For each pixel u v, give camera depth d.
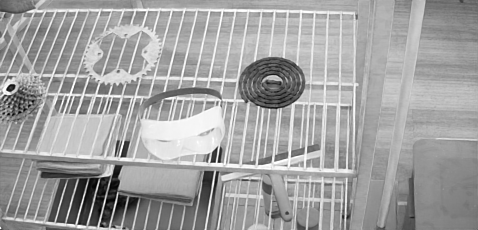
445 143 1.629
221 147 1.775
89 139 1.518
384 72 0.846
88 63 1.295
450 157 1.595
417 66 2.420
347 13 1.315
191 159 1.473
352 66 2.452
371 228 1.761
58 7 2.848
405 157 2.177
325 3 2.679
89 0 2.851
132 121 2.396
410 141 2.215
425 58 2.441
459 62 2.412
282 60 1.240
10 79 1.319
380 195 1.821
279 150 2.250
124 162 1.149
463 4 2.604
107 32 1.345
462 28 2.520
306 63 2.484
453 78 2.366
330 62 2.475
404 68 1.133
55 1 2.877
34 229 2.146
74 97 1.694
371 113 0.926
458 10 2.585
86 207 1.922
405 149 2.197
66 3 2.858
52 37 2.729
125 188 1.447
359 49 1.383
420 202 1.536
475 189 1.529
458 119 2.249
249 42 2.582
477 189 1.528
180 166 1.134
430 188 1.551
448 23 2.544
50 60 2.643
